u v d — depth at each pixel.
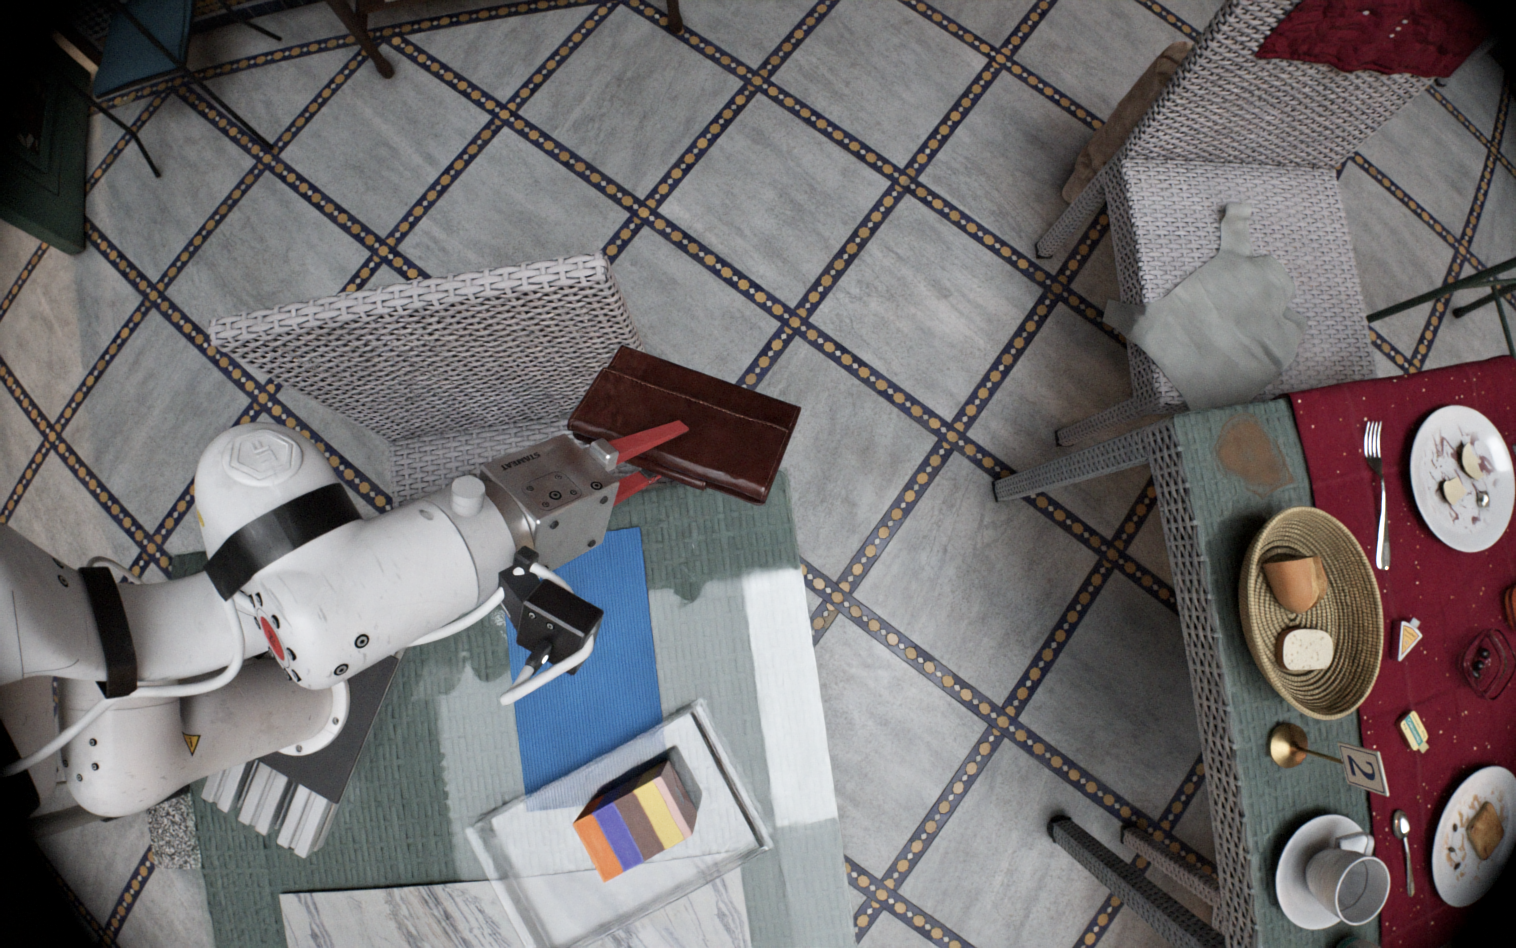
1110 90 1.813
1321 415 0.901
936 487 1.641
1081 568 1.621
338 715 0.764
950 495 1.639
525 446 1.181
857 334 1.692
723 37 1.805
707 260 1.711
